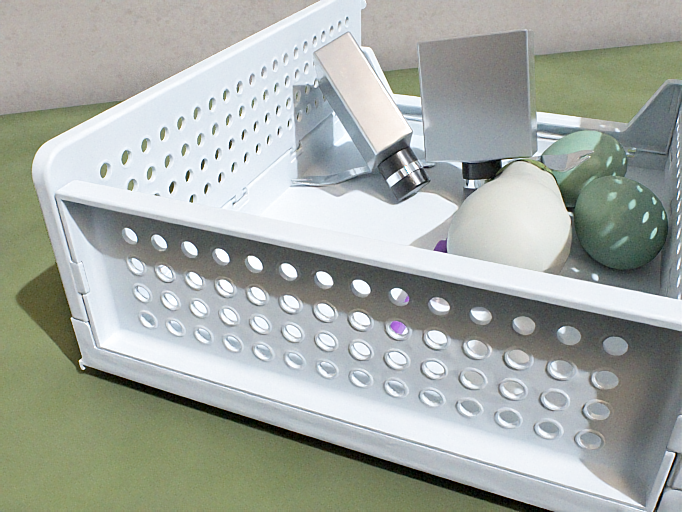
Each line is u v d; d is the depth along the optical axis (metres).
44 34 0.758
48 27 0.755
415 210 0.546
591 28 0.951
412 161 0.539
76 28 0.764
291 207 0.554
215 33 0.811
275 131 0.540
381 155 0.522
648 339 0.259
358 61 0.515
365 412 0.336
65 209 0.336
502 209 0.395
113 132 0.364
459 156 0.529
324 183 0.585
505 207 0.395
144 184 0.398
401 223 0.529
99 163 0.359
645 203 0.440
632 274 0.464
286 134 0.559
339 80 0.515
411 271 0.270
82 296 0.367
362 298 0.304
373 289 0.299
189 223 0.305
